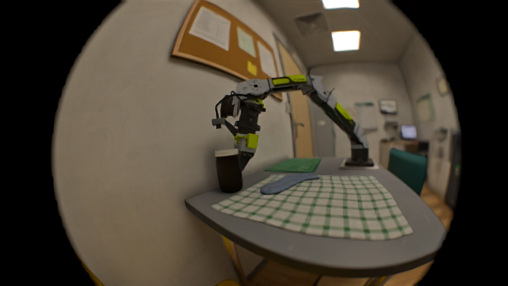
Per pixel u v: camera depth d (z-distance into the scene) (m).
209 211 0.232
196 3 0.171
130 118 0.169
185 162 0.307
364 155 0.383
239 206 0.250
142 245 0.157
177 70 0.254
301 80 0.324
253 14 0.572
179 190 0.287
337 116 0.378
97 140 0.093
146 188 0.208
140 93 0.179
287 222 0.176
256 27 0.607
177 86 0.267
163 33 0.161
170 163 0.270
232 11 0.379
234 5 0.377
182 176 0.298
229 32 0.385
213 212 0.228
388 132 1.621
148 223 0.194
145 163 0.211
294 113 1.109
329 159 0.670
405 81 0.839
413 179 0.163
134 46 0.103
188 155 0.316
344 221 0.140
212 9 0.258
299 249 0.115
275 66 0.792
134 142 0.185
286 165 0.631
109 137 0.124
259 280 0.501
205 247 0.327
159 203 0.233
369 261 0.054
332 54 1.724
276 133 0.767
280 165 0.649
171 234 0.242
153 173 0.228
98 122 0.089
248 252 0.516
